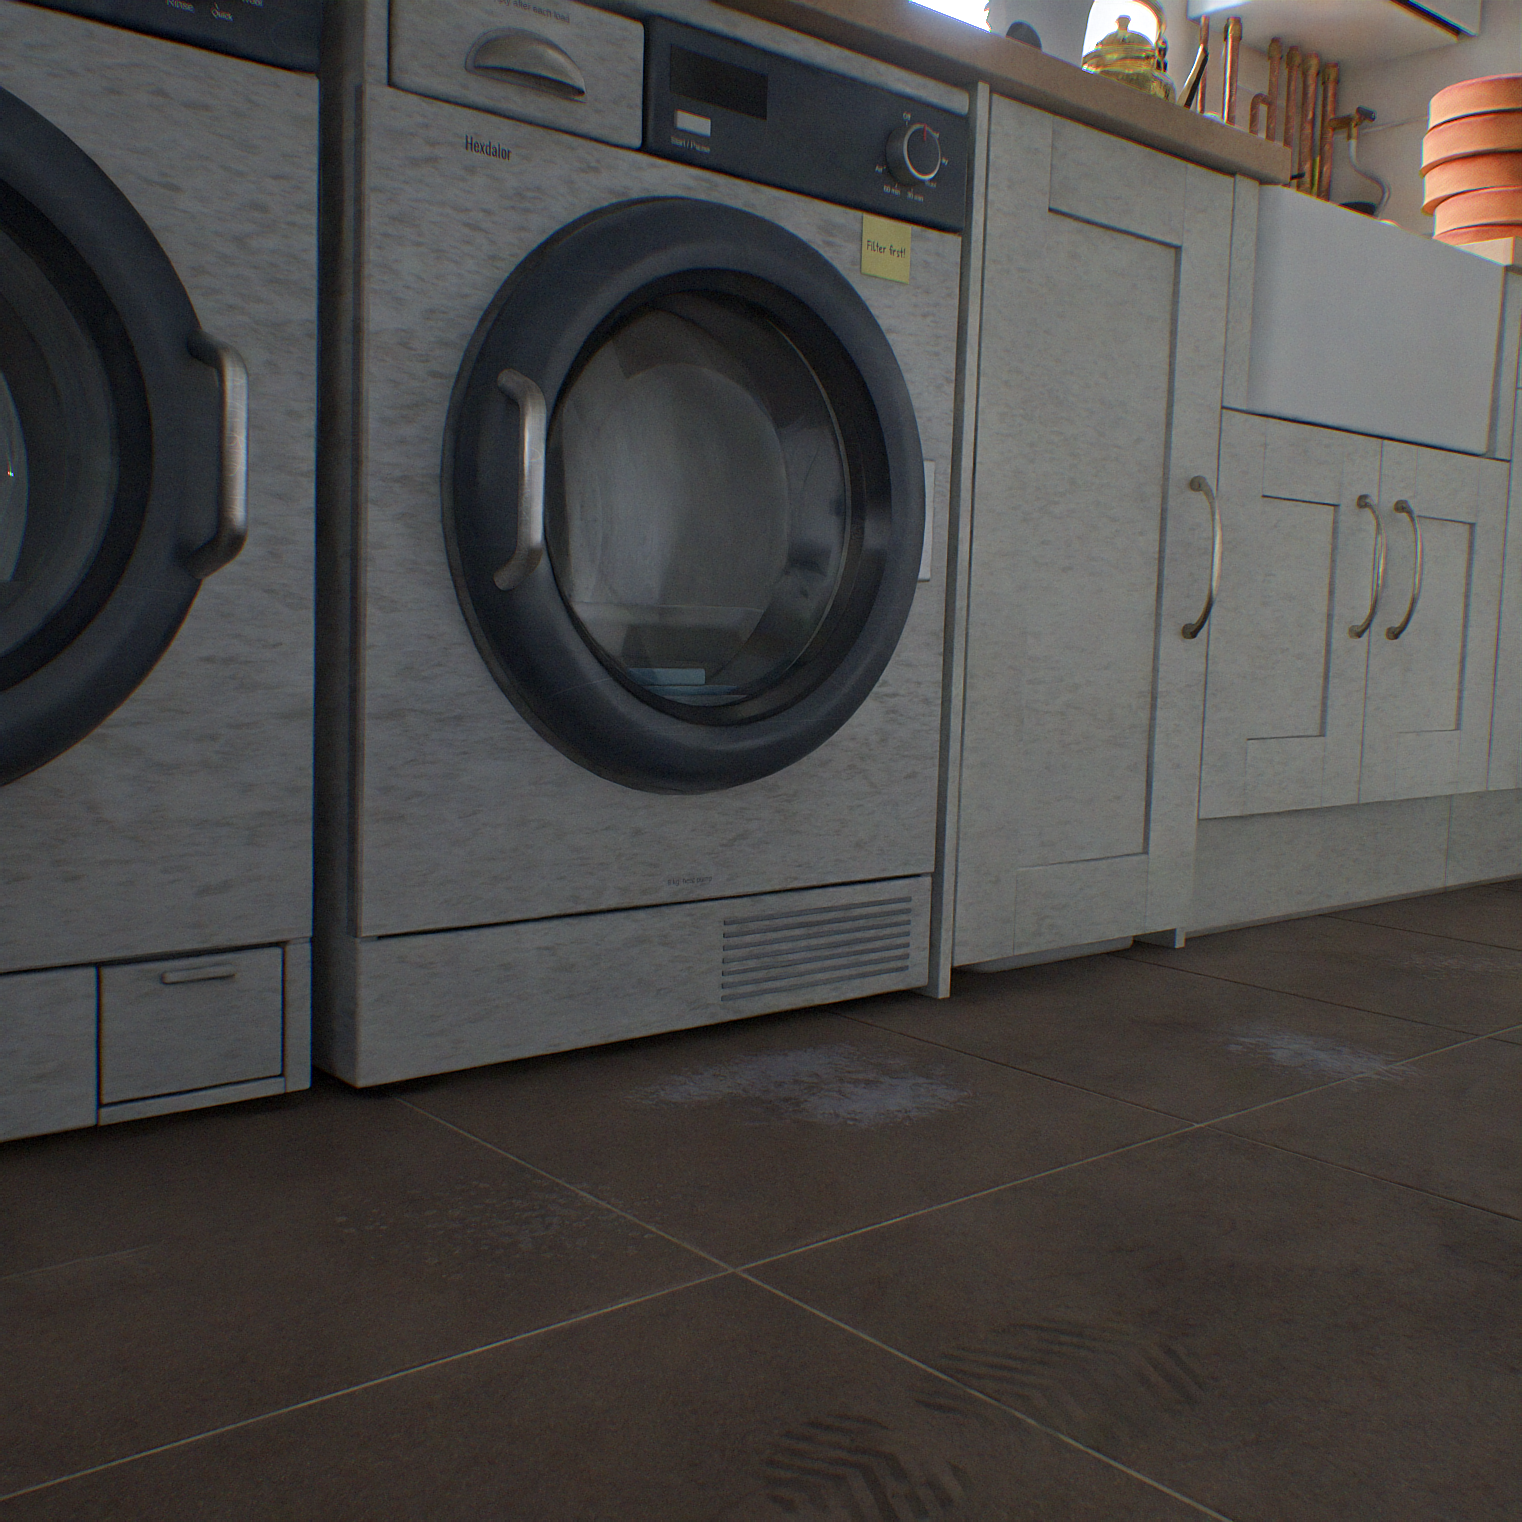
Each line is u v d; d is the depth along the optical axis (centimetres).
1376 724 207.3
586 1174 105.5
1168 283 172.0
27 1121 104.3
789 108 134.5
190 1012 110.7
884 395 139.1
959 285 152.1
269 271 109.5
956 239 149.4
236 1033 113.0
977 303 152.0
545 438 112.3
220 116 106.4
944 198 147.2
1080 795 170.1
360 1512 65.5
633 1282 88.8
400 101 112.4
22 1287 85.6
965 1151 112.6
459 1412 73.9
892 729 149.8
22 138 94.5
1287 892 206.5
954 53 144.3
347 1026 118.1
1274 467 186.9
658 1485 68.3
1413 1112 125.3
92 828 105.1
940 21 142.8
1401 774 212.7
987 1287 89.7
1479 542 221.0
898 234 144.3
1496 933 202.5
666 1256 92.5
